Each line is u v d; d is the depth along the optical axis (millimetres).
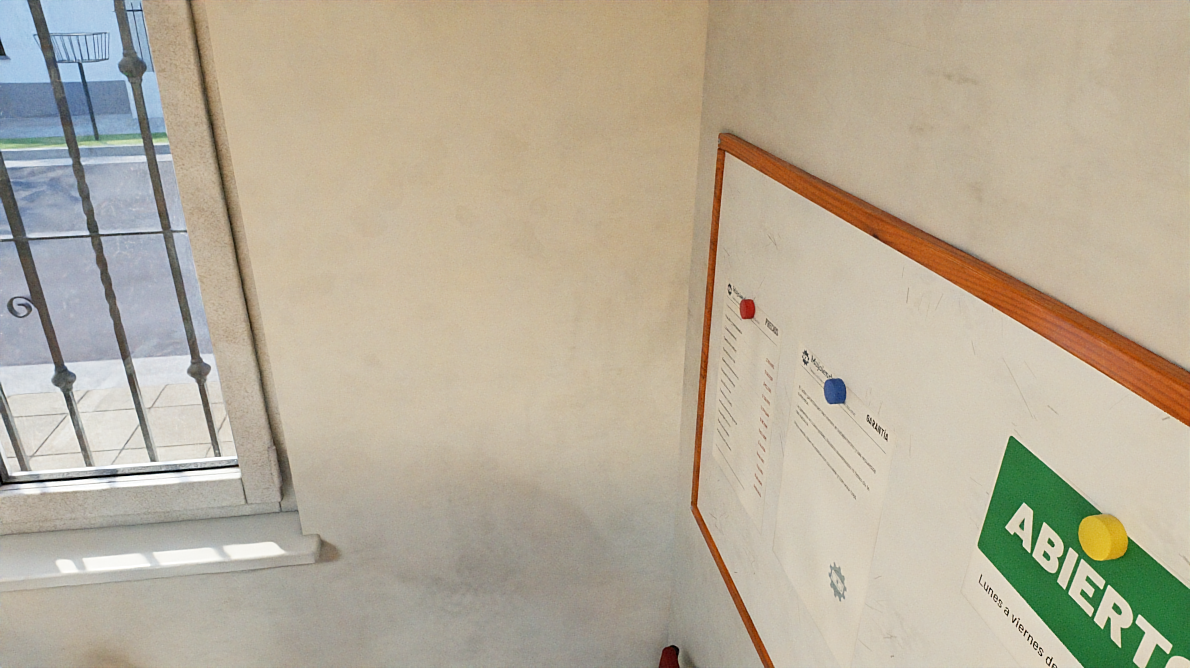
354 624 1513
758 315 983
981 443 569
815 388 835
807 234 832
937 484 628
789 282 885
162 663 1477
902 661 699
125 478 1389
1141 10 422
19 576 1295
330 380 1291
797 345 874
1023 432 524
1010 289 520
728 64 1075
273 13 1052
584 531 1515
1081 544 460
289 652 1516
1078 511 477
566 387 1372
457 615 1548
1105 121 452
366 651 1547
